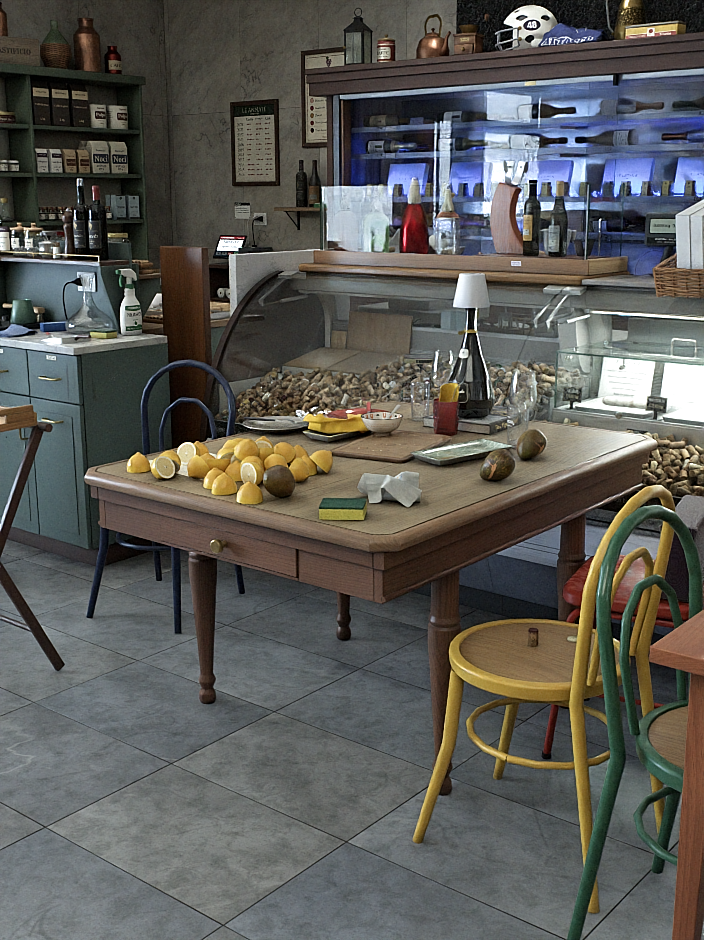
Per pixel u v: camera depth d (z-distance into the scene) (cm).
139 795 286.6
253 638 387.7
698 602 234.5
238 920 237.0
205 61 790.0
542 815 276.7
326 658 370.7
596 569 223.2
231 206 799.7
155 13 801.3
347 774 296.6
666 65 517.0
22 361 458.6
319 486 282.9
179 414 499.5
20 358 459.0
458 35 589.8
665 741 215.0
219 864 256.9
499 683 241.5
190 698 341.6
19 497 342.6
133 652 376.2
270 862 257.6
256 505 265.9
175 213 836.4
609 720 210.9
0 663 367.8
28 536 489.6
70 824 273.5
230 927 234.8
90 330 463.3
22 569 460.2
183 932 233.3
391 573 247.5
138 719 328.0
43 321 512.7
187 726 323.6
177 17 799.0
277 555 263.8
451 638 274.2
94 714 331.3
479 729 321.2
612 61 532.6
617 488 329.3
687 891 192.1
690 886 191.6
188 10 791.3
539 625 273.1
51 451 456.9
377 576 246.1
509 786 290.1
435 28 670.0
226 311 537.5
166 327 494.4
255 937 231.6
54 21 739.3
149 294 494.1
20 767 300.8
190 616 408.1
